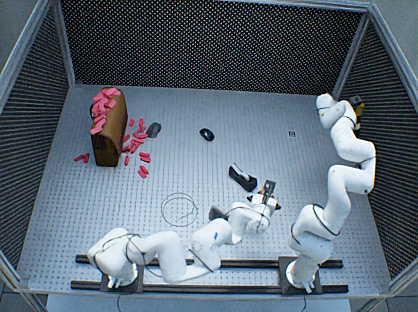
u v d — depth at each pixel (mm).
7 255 1593
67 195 1958
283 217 1970
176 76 2442
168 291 1670
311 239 1507
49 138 2112
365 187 1409
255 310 2147
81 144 2172
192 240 1298
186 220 1922
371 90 2081
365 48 2159
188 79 2461
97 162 2058
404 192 1725
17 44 1614
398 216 1764
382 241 1897
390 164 1860
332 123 1669
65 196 1954
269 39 2241
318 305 2185
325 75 2441
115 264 1320
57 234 1820
